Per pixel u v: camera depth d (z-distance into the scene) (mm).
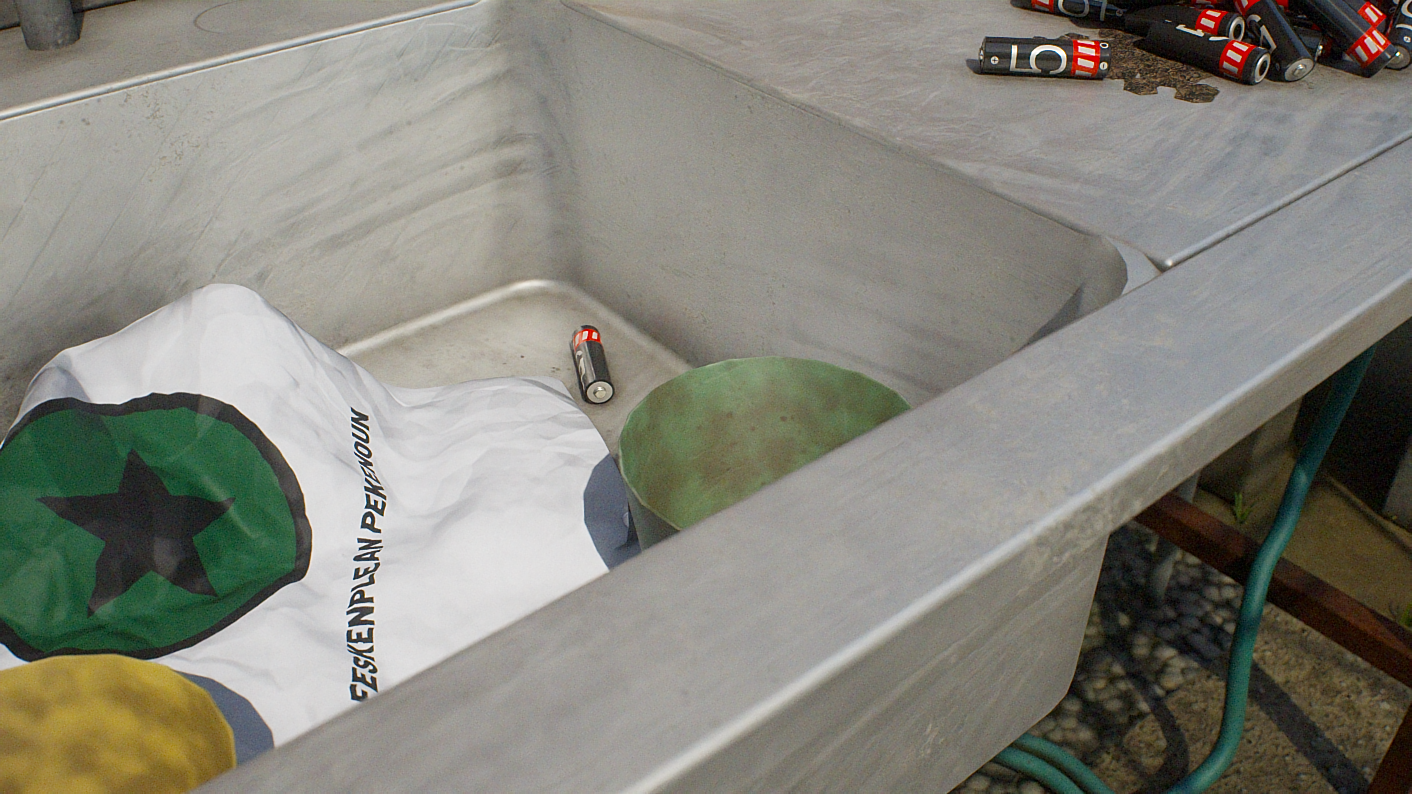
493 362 598
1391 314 353
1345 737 1141
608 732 216
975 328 429
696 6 549
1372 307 339
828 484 273
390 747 213
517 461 495
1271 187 399
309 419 476
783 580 248
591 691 224
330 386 501
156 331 478
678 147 530
